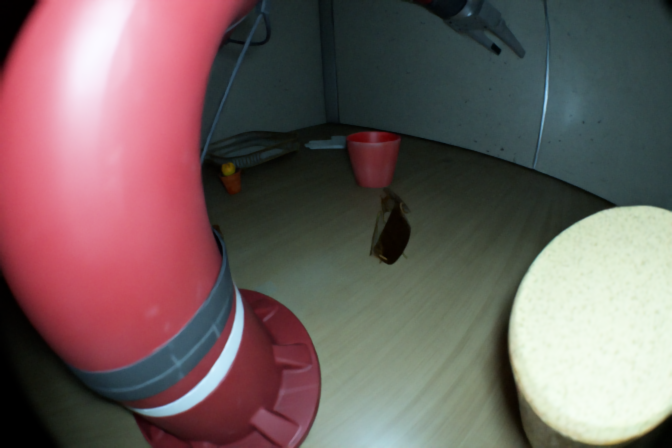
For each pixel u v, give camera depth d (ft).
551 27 1.035
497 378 0.476
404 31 2.118
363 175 1.474
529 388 0.167
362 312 0.744
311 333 0.678
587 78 1.016
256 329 0.475
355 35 2.614
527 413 0.182
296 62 3.005
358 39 2.615
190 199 0.246
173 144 0.185
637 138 0.812
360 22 2.452
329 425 0.426
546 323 0.215
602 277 0.191
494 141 1.976
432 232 1.102
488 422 0.371
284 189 1.599
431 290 0.803
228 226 1.226
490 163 1.931
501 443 0.304
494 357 0.537
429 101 2.337
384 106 2.828
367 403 0.478
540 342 0.201
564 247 0.287
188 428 0.243
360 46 2.650
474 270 0.863
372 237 0.995
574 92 1.173
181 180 0.217
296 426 0.390
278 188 1.621
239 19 0.355
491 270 0.850
